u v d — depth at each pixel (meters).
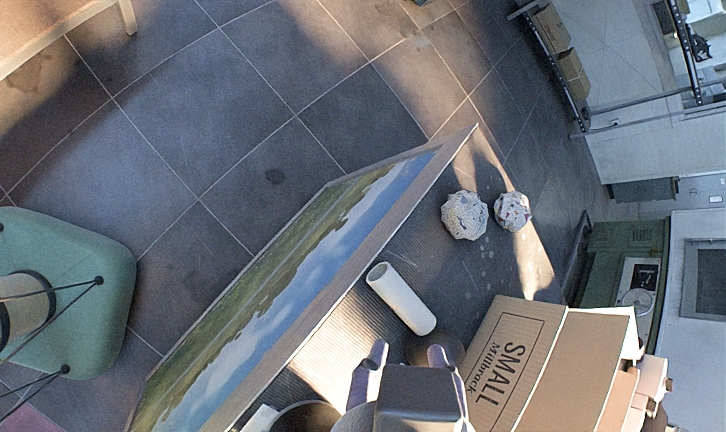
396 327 0.353
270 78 1.062
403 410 0.088
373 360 0.196
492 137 1.724
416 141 1.402
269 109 1.058
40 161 0.650
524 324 0.374
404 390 0.100
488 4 1.906
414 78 1.427
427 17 1.524
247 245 1.001
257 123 1.035
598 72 2.120
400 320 0.356
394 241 0.357
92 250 0.618
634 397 0.406
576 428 0.219
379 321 0.341
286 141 1.088
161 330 0.832
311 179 1.131
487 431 0.295
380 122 1.304
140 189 0.827
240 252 0.987
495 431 0.288
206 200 0.937
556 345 0.314
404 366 0.118
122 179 0.796
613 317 0.271
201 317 0.773
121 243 0.788
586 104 2.320
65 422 0.616
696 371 0.978
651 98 1.840
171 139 0.881
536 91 2.128
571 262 2.204
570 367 0.277
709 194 3.130
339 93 1.208
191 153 0.915
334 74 1.201
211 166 0.949
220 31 0.963
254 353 0.373
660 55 1.596
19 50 0.450
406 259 0.365
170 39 0.869
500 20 1.965
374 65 1.308
